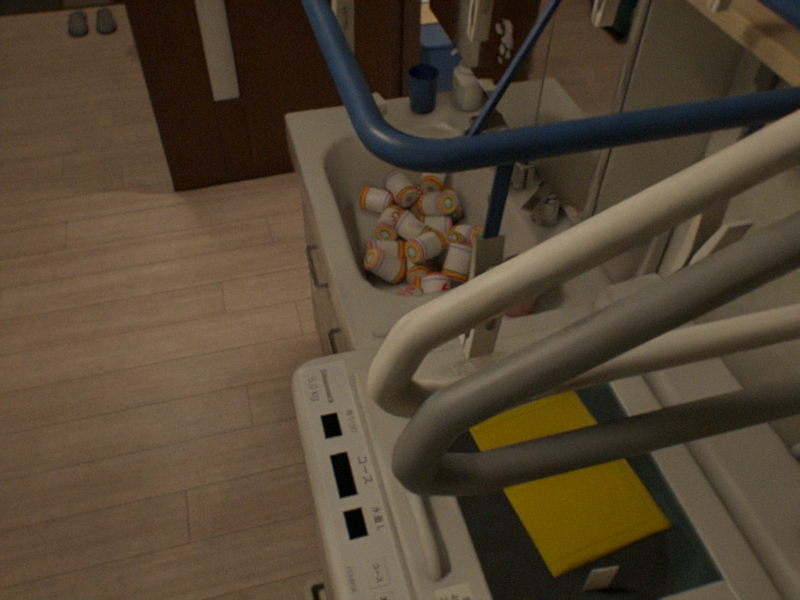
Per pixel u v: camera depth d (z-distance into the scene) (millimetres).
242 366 2130
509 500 806
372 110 212
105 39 3509
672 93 899
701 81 898
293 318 2264
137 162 2820
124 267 2414
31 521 1787
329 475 847
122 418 2000
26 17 3660
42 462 1902
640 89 881
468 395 127
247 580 1692
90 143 2905
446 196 1508
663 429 156
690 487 820
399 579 763
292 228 2560
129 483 1862
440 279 1343
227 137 2584
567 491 812
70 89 3188
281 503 1829
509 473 149
